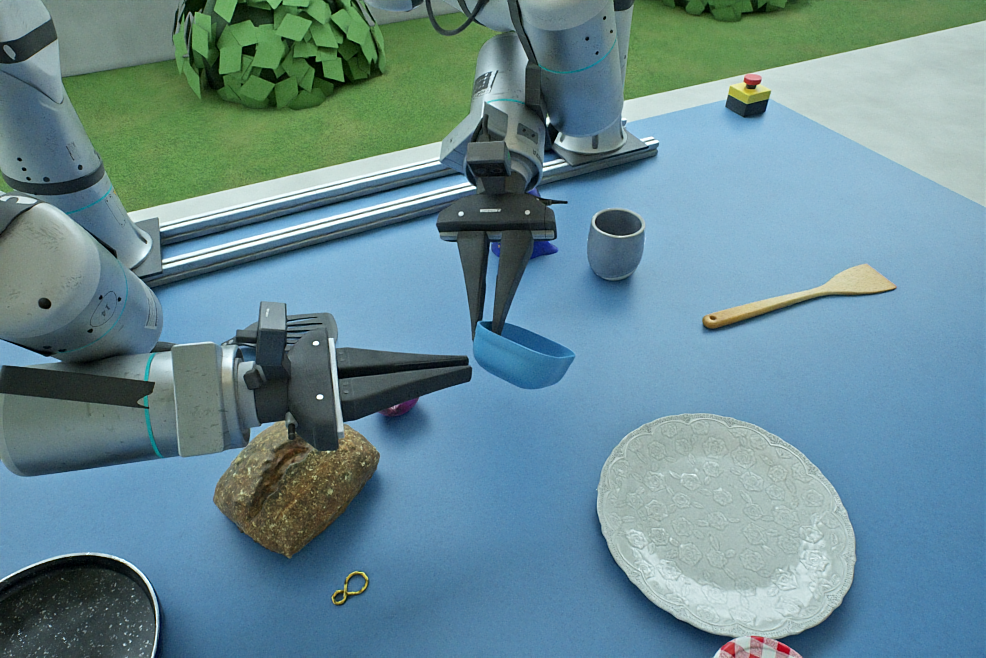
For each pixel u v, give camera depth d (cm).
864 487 71.7
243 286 103.2
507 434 79.1
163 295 102.1
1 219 41.6
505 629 61.2
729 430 76.1
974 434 76.8
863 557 65.5
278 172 299.2
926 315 93.1
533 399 83.2
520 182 72.7
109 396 51.6
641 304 96.9
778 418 79.6
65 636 61.1
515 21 67.9
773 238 108.9
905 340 89.3
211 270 106.2
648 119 145.7
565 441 78.0
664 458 74.4
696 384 84.3
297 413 55.4
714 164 129.0
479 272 68.7
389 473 75.2
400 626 61.7
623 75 119.8
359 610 63.0
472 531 69.2
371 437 79.3
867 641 59.3
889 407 80.3
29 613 62.8
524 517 70.3
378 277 103.9
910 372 84.7
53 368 52.8
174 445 53.8
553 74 70.5
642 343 90.5
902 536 67.1
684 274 102.1
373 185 123.7
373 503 72.2
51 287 41.9
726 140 136.8
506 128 70.9
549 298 98.6
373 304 98.8
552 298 98.6
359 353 62.6
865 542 66.8
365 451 71.8
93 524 71.1
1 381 50.4
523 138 72.0
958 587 62.9
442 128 329.3
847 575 62.0
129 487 74.7
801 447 76.2
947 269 101.1
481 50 80.1
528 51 70.6
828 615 59.1
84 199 92.9
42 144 85.8
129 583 64.7
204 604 63.9
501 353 61.2
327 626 61.9
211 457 77.7
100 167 94.4
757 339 90.4
